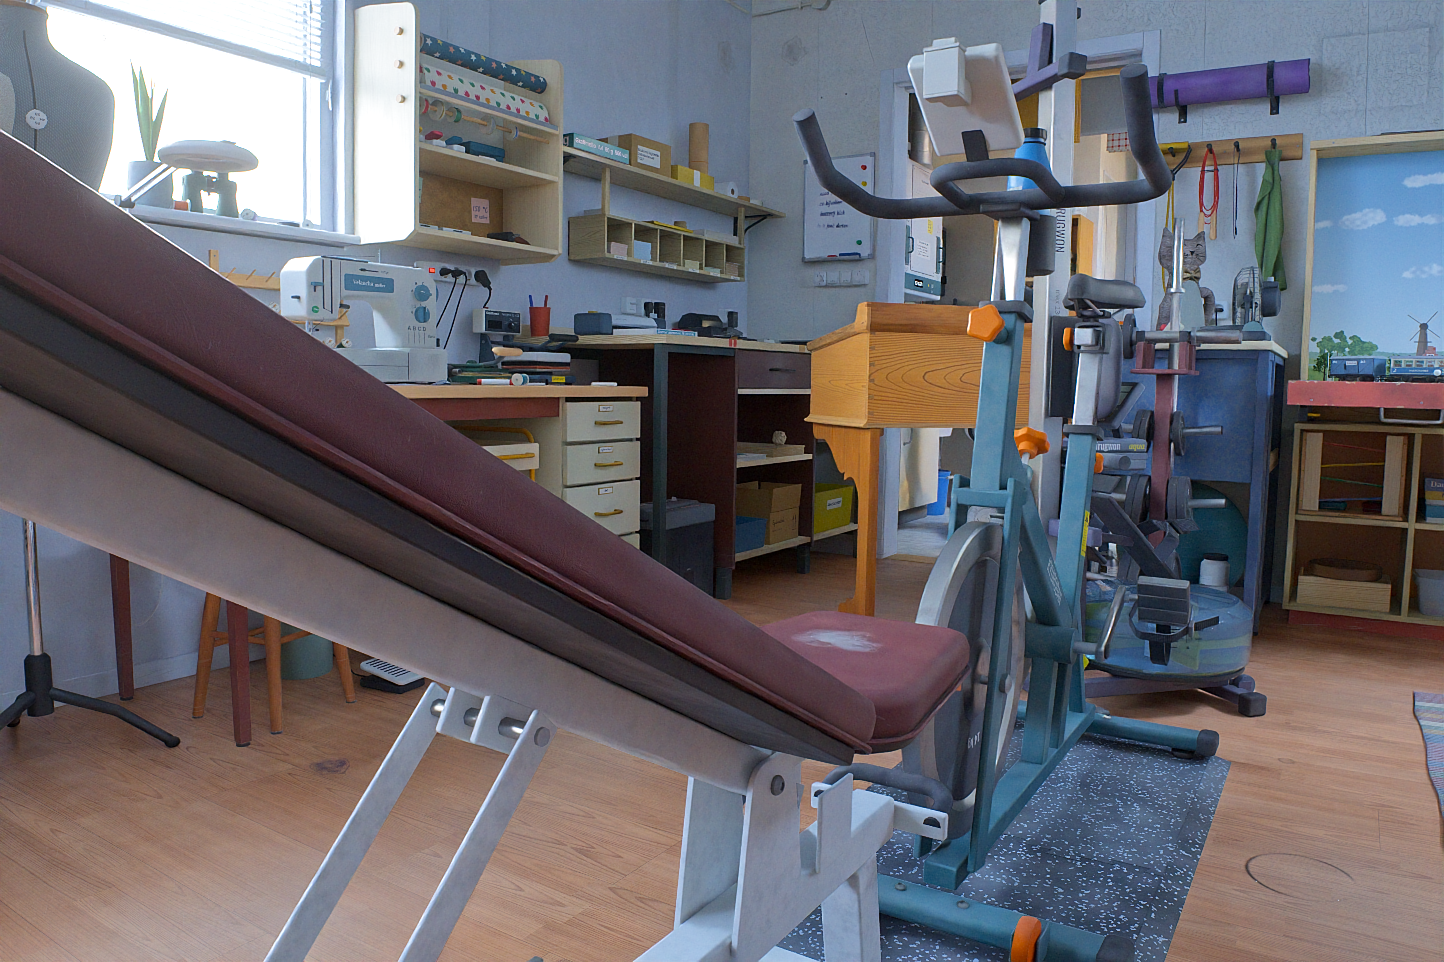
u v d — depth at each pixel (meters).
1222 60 3.502
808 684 0.702
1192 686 2.341
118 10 2.240
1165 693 2.459
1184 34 3.563
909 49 4.134
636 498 3.041
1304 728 2.196
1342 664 2.719
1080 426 1.895
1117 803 1.774
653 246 3.759
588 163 3.410
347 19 2.744
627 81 3.806
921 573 4.028
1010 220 1.453
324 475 0.388
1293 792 1.840
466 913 1.395
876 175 4.255
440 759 1.971
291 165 2.905
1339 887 1.475
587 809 1.754
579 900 1.440
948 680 0.996
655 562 0.559
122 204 2.113
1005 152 6.159
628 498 3.008
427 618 0.549
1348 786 1.864
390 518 0.414
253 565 0.458
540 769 1.933
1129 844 1.611
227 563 0.447
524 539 0.471
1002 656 1.390
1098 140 5.855
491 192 3.235
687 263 3.922
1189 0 3.544
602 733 0.686
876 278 4.277
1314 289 3.398
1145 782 1.870
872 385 2.686
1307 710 2.322
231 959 1.256
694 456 3.525
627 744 0.712
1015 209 1.396
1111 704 2.372
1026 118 5.008
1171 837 1.635
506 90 3.242
